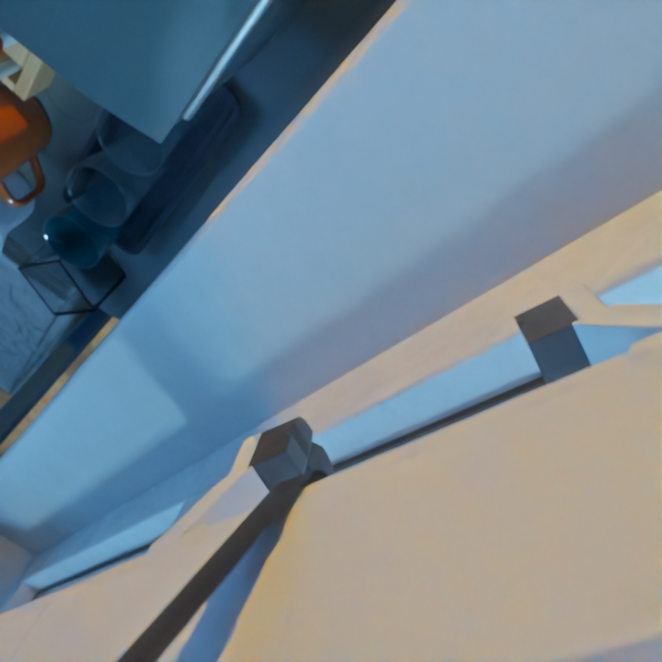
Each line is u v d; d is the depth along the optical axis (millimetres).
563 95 244
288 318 385
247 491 119
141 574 84
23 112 631
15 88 598
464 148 272
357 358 388
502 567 51
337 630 55
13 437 3153
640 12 217
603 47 228
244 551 67
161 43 306
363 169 296
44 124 655
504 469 62
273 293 374
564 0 222
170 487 555
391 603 54
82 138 666
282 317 386
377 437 354
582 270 259
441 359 306
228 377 449
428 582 54
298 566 66
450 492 63
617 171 257
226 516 114
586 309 103
